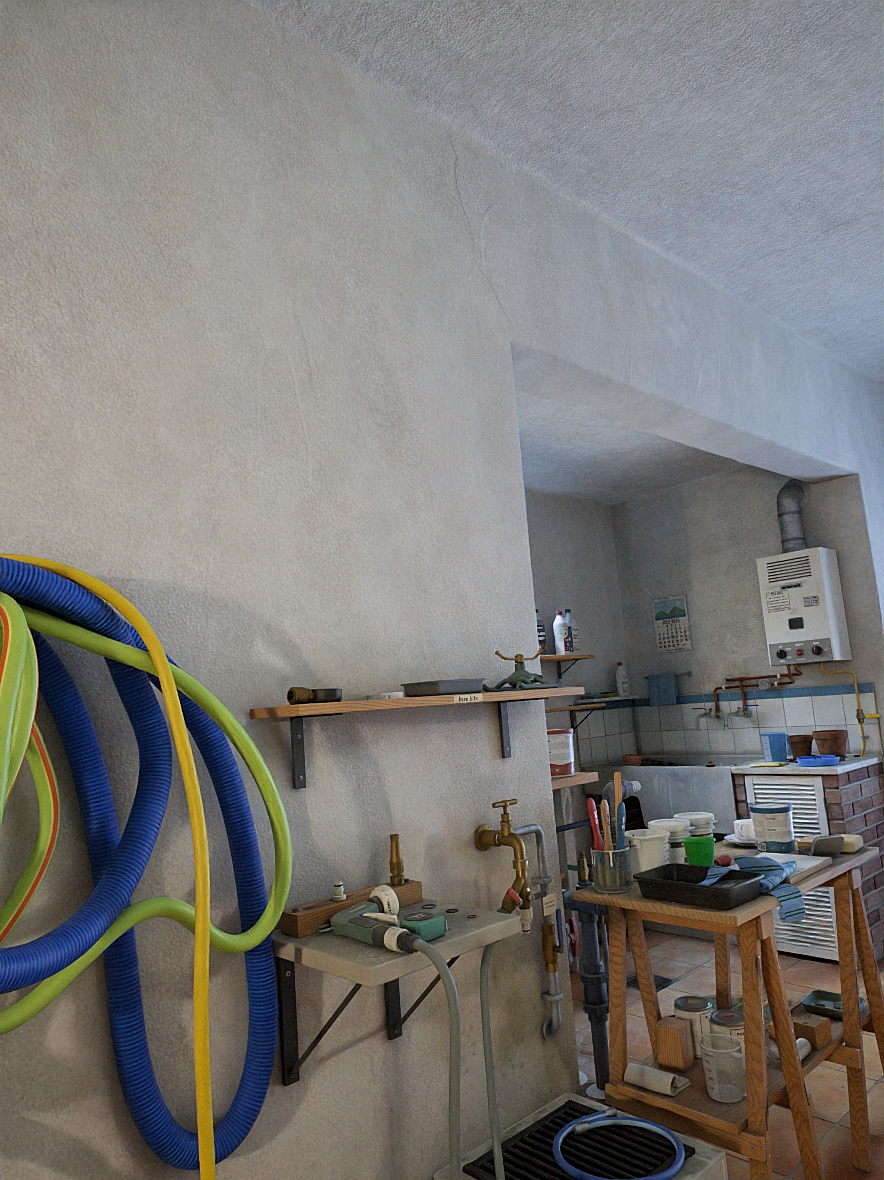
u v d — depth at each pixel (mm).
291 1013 1465
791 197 2679
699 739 4579
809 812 3577
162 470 1478
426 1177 1623
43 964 970
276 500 1637
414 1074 1644
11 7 1423
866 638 3957
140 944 1317
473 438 2079
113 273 1472
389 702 1530
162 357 1512
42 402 1351
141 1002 1270
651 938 4045
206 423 1552
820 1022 2071
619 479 4536
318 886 1559
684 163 2460
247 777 1497
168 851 1373
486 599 2014
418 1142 1623
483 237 2241
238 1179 1367
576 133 2290
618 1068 1986
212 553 1520
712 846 2035
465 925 1412
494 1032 1810
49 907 1236
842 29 1988
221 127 1688
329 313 1811
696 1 1881
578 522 4868
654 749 4793
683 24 1941
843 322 3654
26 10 1441
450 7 1845
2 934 1115
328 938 1396
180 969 1357
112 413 1431
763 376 3394
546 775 2065
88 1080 1235
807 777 3589
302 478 1691
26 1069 1180
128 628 1292
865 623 3964
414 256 2034
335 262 1848
